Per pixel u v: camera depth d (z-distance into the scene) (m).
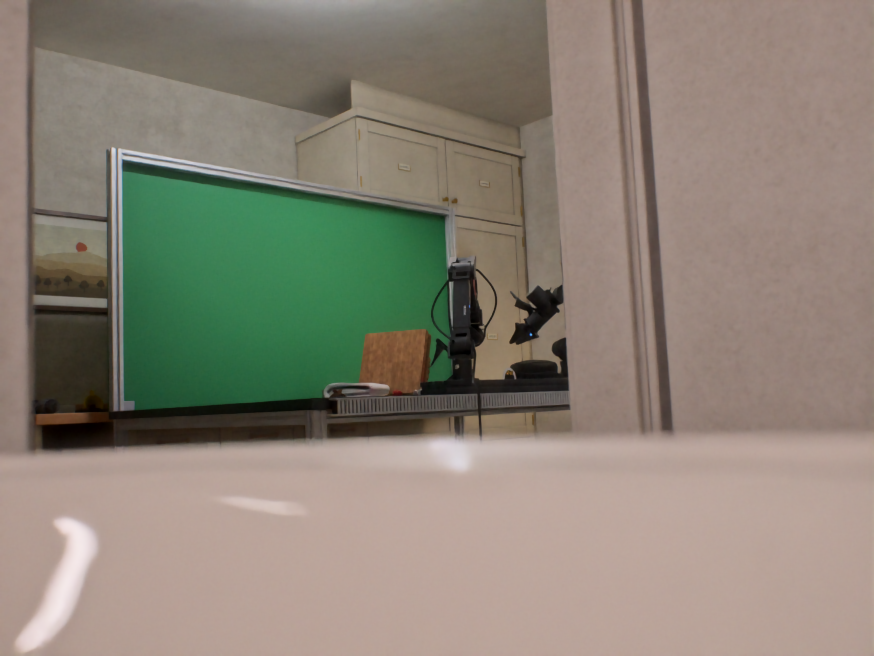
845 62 0.960
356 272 3.904
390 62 4.076
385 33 3.759
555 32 1.321
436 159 4.572
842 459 0.213
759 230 1.037
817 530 0.186
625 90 1.236
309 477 0.316
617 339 1.217
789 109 1.011
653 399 1.184
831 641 0.168
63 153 3.769
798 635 0.174
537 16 3.661
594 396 1.243
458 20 3.665
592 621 0.213
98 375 3.774
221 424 2.484
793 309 1.000
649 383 1.190
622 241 1.216
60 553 0.312
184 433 3.343
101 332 3.802
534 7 3.577
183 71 4.071
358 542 0.282
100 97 3.910
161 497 0.327
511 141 5.049
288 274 3.647
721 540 0.202
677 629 0.195
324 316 3.755
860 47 0.947
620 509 0.230
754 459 0.231
